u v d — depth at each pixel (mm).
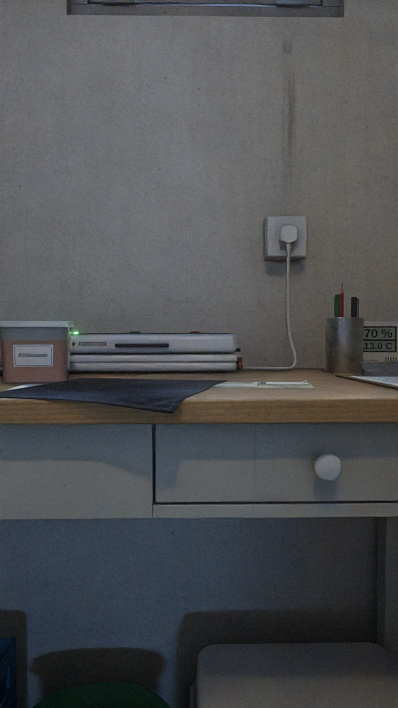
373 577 1290
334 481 714
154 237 1250
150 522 1275
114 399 660
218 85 1239
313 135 1247
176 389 760
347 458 713
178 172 1245
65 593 1278
